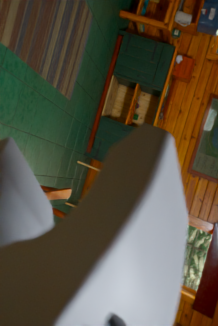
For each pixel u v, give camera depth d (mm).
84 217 120
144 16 4748
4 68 2300
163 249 143
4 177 173
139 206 119
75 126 3941
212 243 4486
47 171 3501
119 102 4934
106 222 116
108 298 115
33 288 108
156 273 140
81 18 3274
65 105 3479
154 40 4455
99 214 119
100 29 3880
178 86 4773
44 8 2578
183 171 4698
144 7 4521
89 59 3794
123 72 4502
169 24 4222
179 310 4621
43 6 2558
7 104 2445
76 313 104
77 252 112
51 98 3114
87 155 4575
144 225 123
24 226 188
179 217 166
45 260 114
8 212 176
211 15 4414
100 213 120
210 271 4470
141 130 155
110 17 4099
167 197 143
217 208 4579
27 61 2539
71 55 3275
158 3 4895
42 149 3229
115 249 110
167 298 156
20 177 190
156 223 132
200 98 4699
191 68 4504
